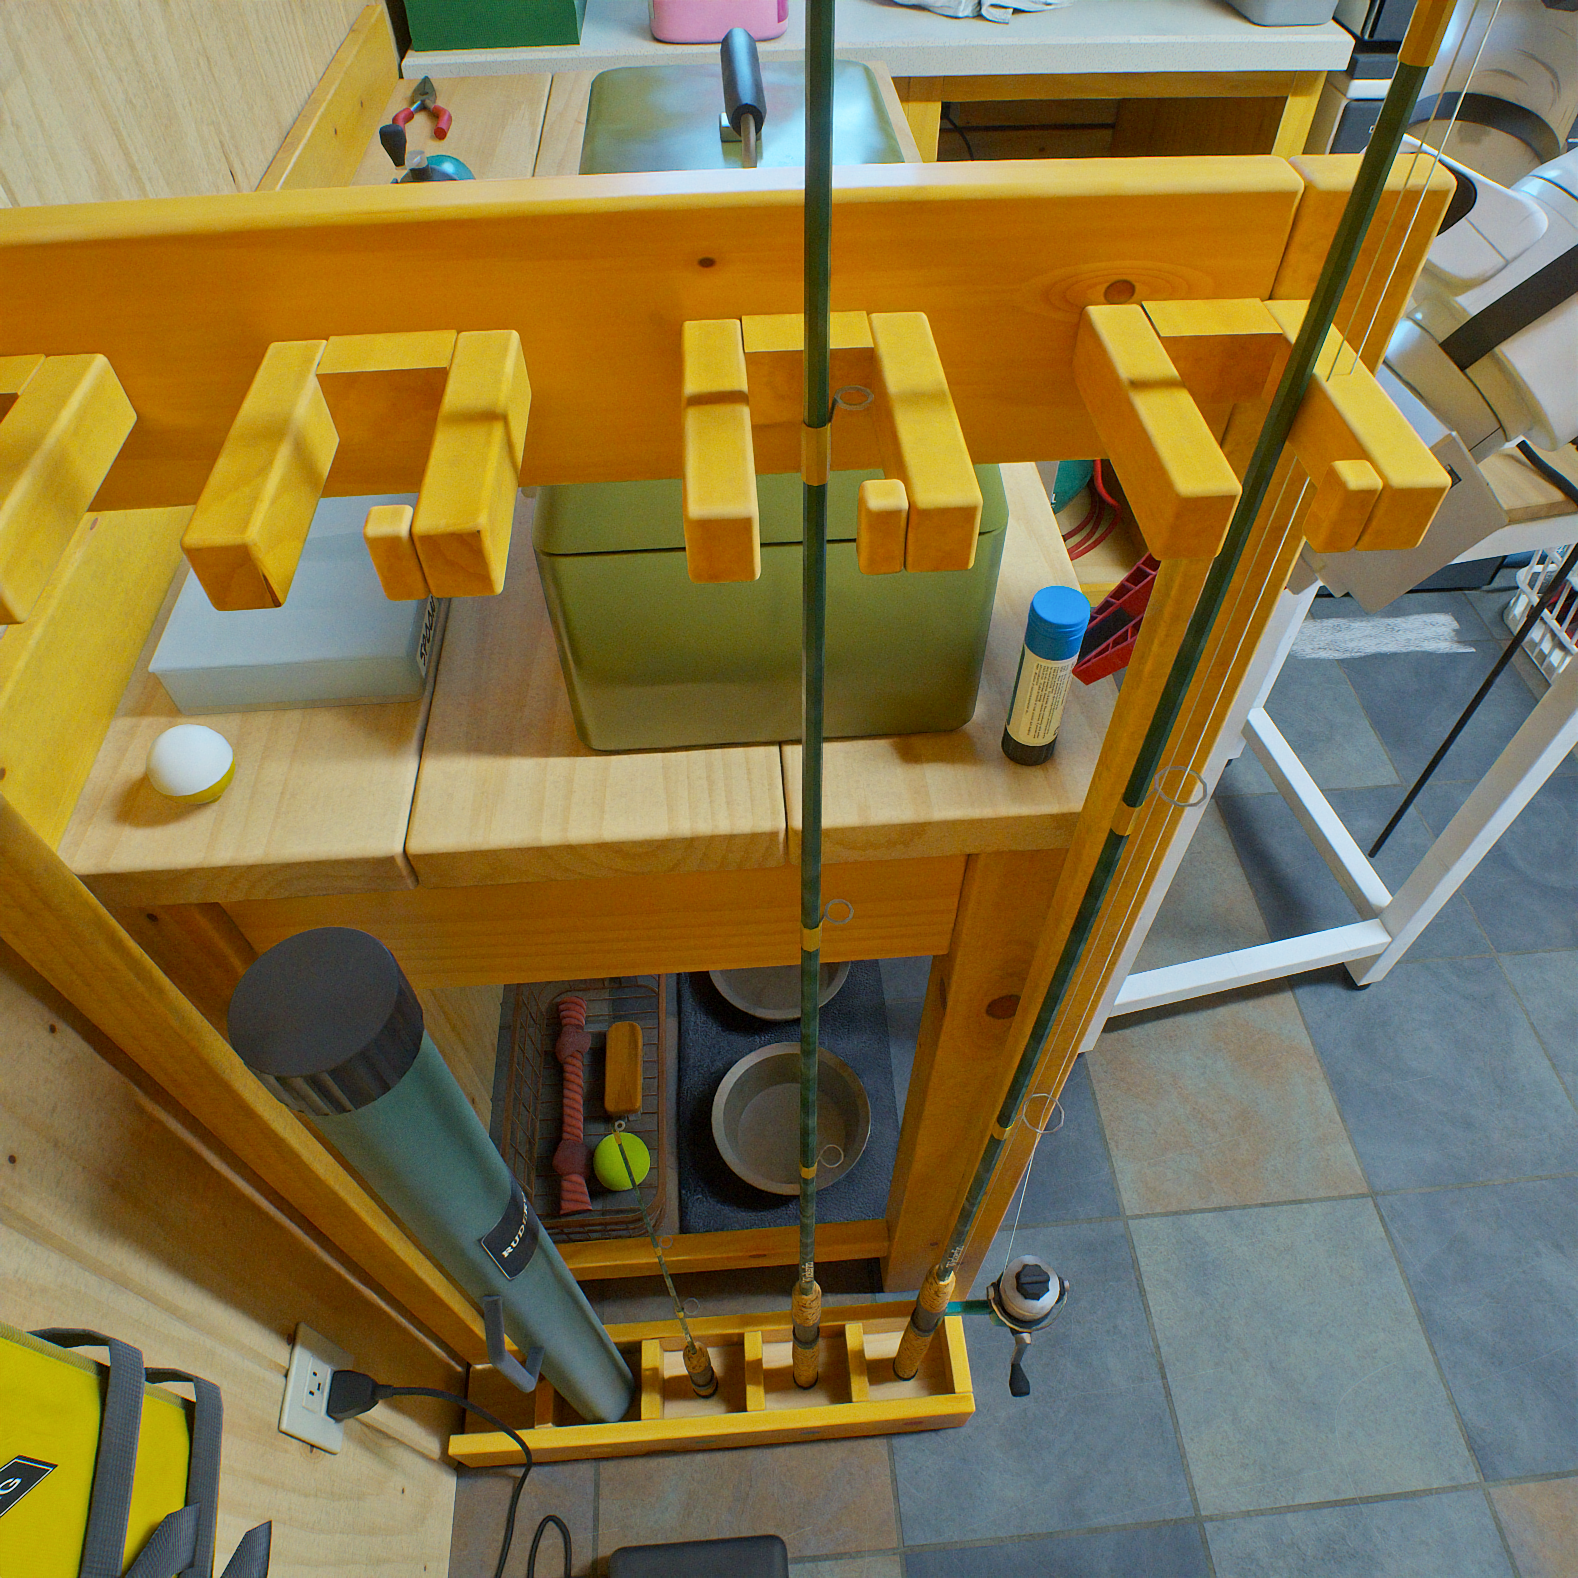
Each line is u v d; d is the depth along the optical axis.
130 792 0.528
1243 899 1.555
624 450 0.308
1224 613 0.375
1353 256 0.236
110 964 0.493
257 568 0.229
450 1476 1.091
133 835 0.512
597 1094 1.375
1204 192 0.264
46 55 0.555
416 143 1.030
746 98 0.454
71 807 0.517
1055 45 1.219
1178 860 1.061
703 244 0.265
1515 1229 1.261
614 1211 1.283
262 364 0.267
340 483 0.308
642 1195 1.295
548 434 0.302
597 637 0.479
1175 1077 1.386
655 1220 1.240
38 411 0.255
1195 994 1.334
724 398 0.255
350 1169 0.826
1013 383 0.301
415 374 0.266
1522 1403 1.145
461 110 1.082
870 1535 1.079
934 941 0.656
